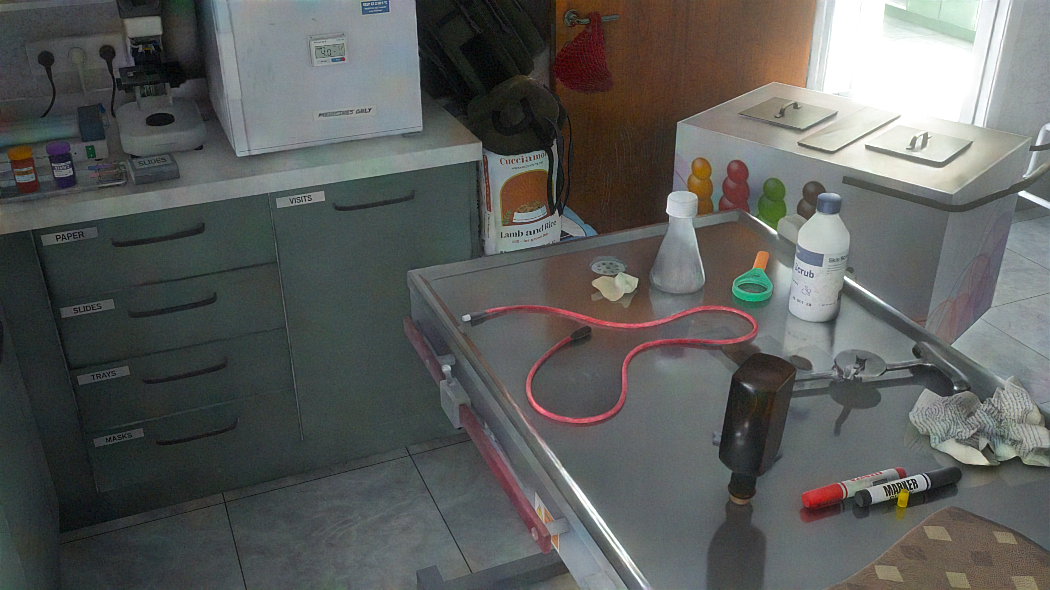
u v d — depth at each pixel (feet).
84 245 7.113
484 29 8.330
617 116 10.234
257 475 8.763
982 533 3.444
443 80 9.780
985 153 8.750
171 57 8.719
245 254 7.610
